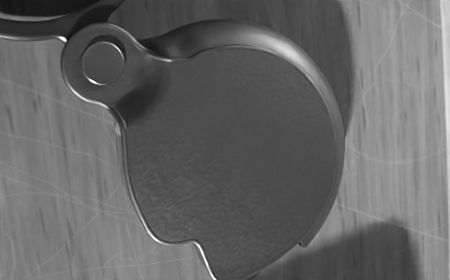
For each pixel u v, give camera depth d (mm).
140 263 161
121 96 144
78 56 140
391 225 185
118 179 156
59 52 147
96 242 156
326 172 160
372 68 176
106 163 154
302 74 155
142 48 145
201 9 157
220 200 150
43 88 147
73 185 152
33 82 146
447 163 189
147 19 153
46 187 150
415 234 189
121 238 158
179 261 164
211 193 149
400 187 184
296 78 154
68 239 154
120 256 159
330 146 159
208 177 148
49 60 146
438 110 185
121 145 143
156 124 144
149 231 146
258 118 151
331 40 170
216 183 149
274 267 174
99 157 154
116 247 158
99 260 157
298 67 154
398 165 183
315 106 157
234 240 153
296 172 156
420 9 179
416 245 189
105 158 154
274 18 164
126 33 143
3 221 148
